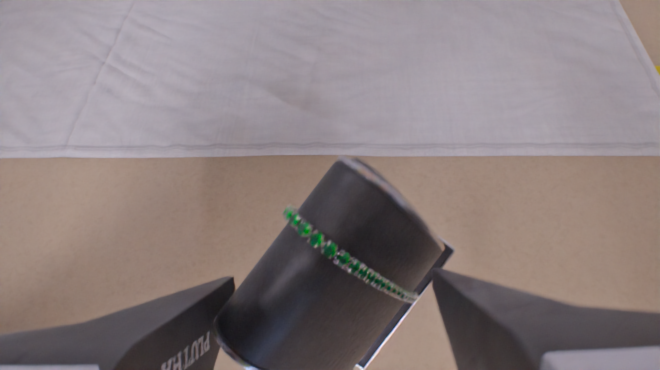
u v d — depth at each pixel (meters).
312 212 0.087
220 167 0.267
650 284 0.209
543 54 0.301
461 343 0.084
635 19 0.317
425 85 0.292
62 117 0.300
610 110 0.269
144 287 0.227
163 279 0.229
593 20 0.317
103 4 0.374
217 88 0.304
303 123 0.281
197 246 0.239
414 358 0.199
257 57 0.319
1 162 0.283
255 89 0.301
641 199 0.235
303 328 0.086
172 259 0.235
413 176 0.254
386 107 0.283
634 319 0.059
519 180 0.247
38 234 0.250
